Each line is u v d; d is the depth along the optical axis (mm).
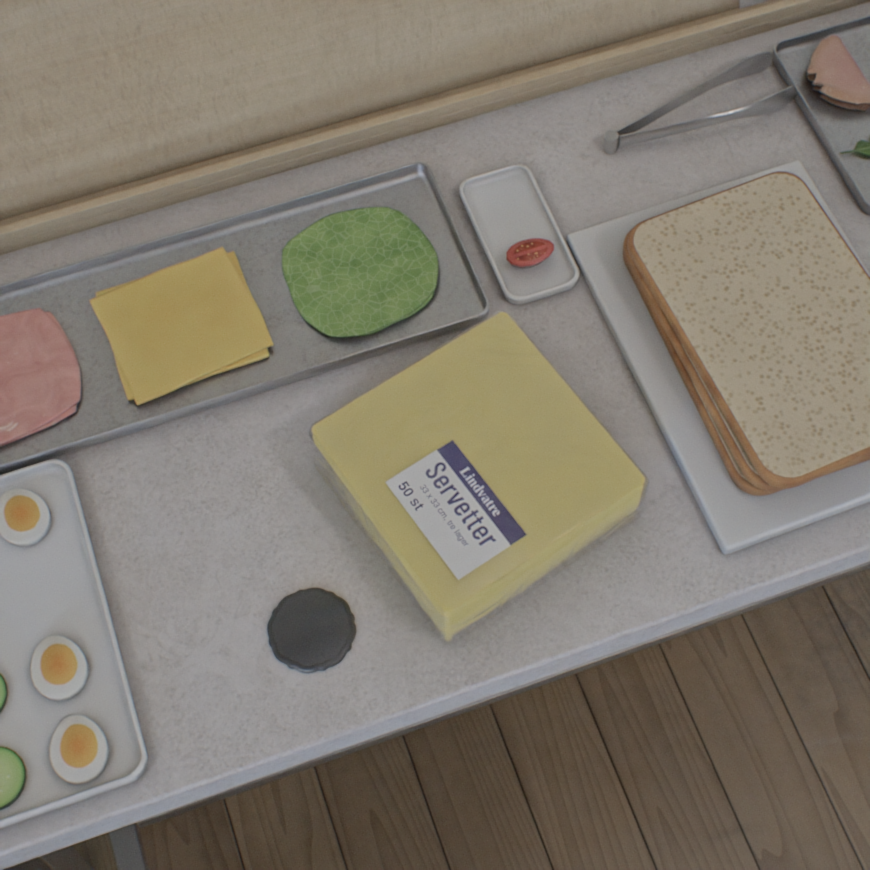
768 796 1847
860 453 1005
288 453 1066
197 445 1070
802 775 1859
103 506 1048
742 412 1020
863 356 1040
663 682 1918
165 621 1007
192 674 989
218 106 1151
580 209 1164
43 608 1009
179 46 1113
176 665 992
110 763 958
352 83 1175
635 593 1013
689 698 1908
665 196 1170
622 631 1000
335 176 1182
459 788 1856
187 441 1071
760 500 1031
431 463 999
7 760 955
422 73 1189
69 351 1099
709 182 1176
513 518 979
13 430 1068
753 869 1806
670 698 1908
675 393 1072
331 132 1173
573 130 1201
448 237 1150
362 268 1132
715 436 1043
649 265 1078
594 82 1225
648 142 1195
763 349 1043
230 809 1847
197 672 990
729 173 1179
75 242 1155
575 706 1904
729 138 1196
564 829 1831
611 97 1217
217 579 1021
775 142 1194
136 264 1142
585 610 1007
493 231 1152
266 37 1130
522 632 1000
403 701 979
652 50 1217
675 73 1229
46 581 1018
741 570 1020
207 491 1052
